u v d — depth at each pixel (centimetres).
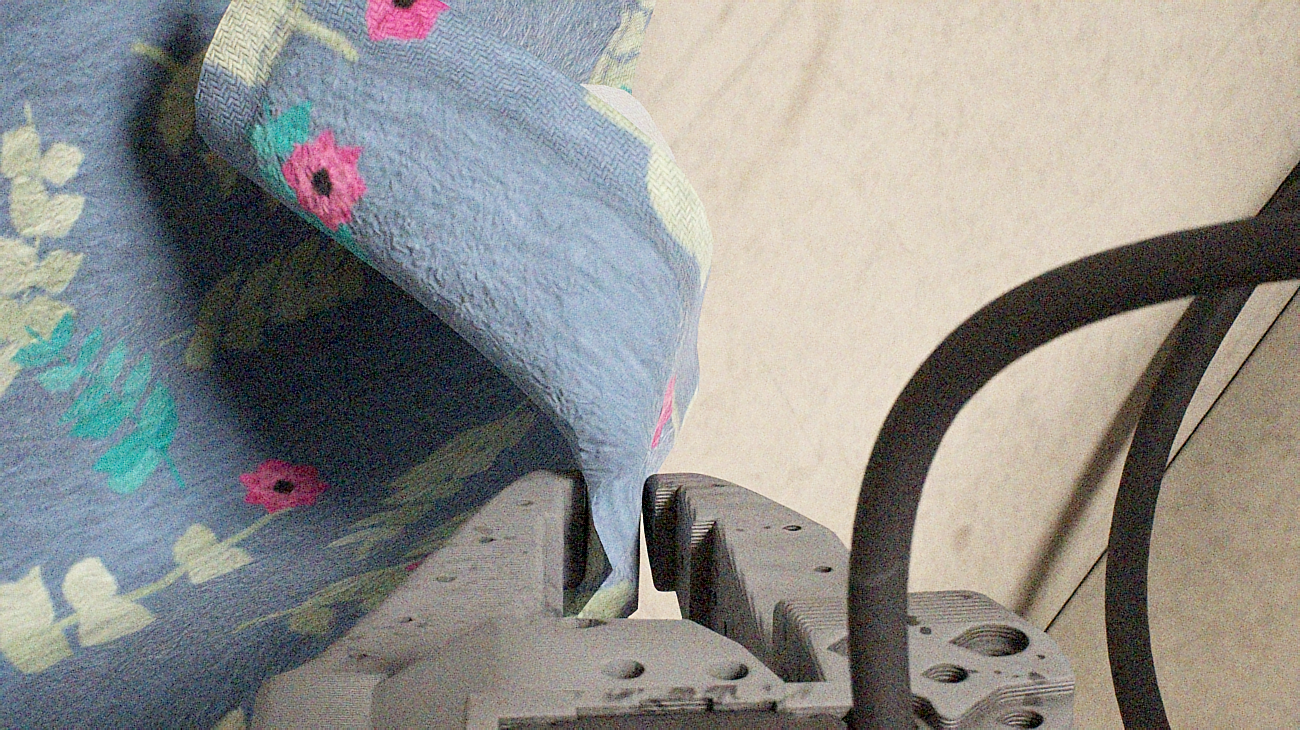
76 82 37.7
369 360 43.1
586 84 45.3
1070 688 27.9
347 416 42.7
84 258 38.6
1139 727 50.9
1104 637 55.9
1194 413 57.8
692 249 35.5
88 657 39.5
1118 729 54.6
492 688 27.8
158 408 41.0
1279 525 55.8
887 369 52.0
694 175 48.0
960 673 28.0
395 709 28.5
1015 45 51.9
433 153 35.1
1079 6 52.7
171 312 40.2
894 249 51.3
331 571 38.6
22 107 37.3
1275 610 54.8
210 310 40.8
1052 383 54.9
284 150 35.8
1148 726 50.8
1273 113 57.0
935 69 50.8
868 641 20.5
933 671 28.0
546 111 35.1
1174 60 54.7
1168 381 55.5
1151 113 54.7
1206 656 54.8
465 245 34.9
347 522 40.7
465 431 42.3
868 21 49.6
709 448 49.8
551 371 34.6
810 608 29.3
